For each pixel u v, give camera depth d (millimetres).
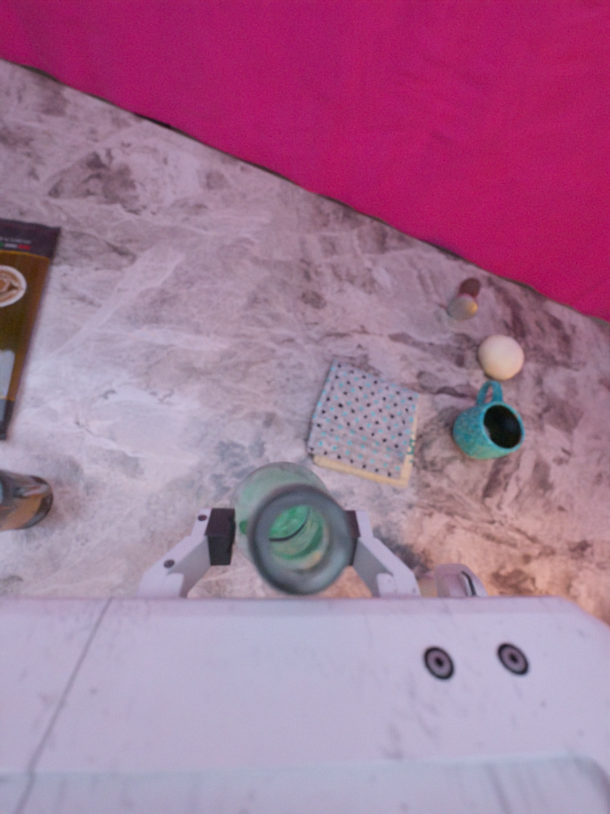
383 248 711
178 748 72
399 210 698
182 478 495
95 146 608
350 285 663
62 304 519
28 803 65
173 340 547
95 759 69
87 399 492
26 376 480
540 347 746
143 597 108
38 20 545
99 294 537
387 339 650
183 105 620
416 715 79
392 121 554
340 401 555
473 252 743
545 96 475
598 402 745
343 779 71
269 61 526
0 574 413
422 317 686
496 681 86
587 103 471
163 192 617
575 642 96
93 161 599
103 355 514
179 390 528
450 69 478
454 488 599
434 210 672
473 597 108
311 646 91
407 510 567
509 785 71
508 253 716
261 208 661
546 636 97
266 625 95
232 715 77
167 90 605
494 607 104
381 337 648
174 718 76
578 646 95
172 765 69
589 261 687
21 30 571
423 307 694
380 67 496
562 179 564
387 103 536
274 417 554
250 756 71
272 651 89
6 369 459
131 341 530
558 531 629
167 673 83
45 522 439
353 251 688
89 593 430
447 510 585
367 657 90
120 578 443
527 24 414
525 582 584
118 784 68
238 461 521
